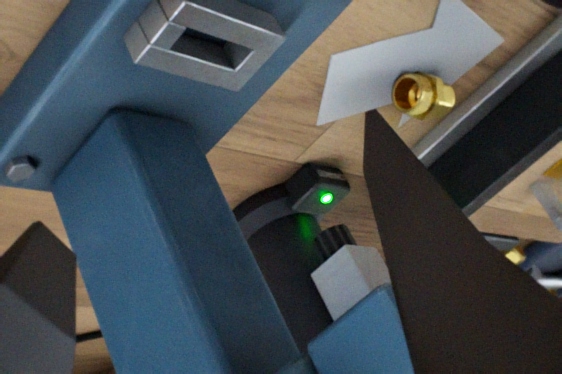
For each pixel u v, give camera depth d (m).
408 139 0.633
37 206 0.504
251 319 0.369
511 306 0.071
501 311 0.071
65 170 0.423
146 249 0.376
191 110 0.441
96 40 0.371
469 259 0.079
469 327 0.071
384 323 0.283
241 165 0.564
